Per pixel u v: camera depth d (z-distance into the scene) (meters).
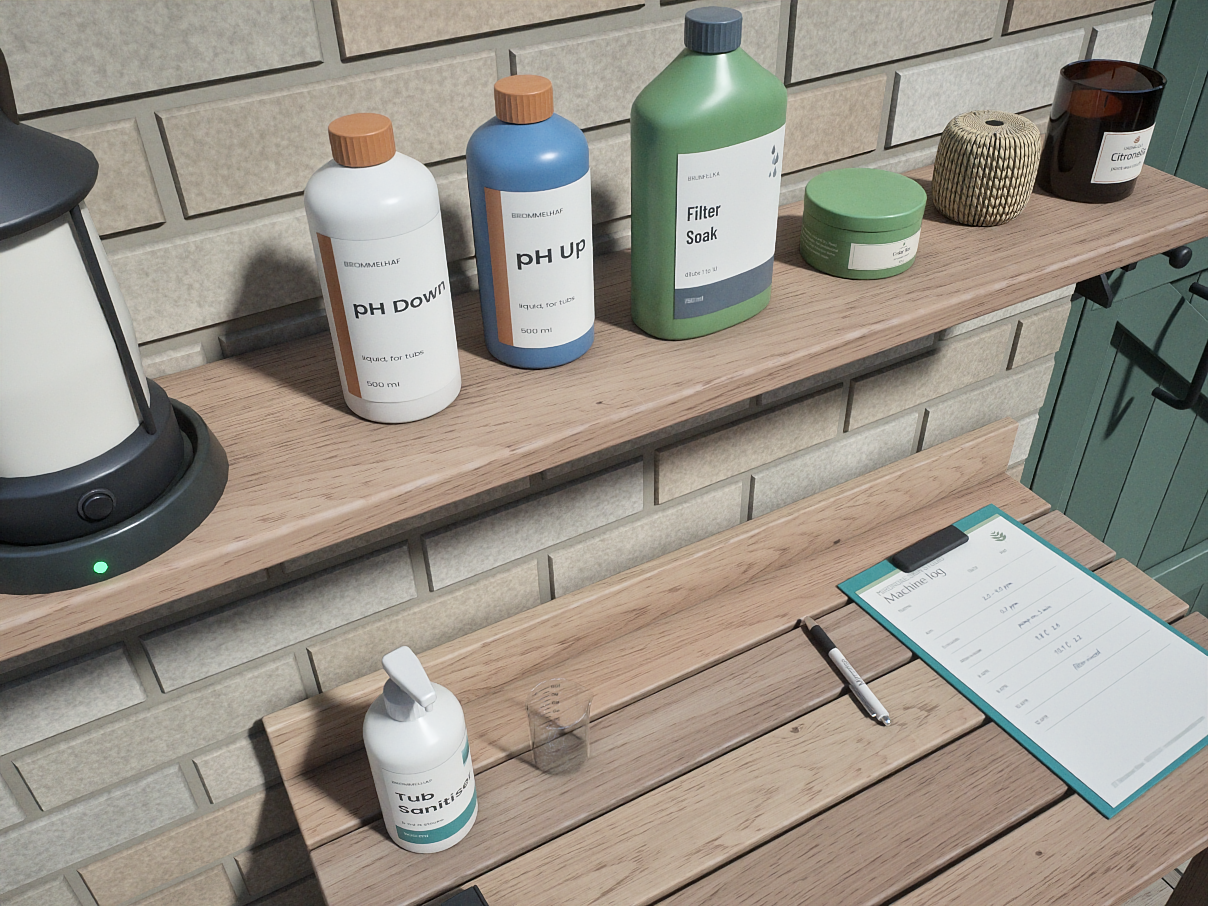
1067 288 1.128
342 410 0.648
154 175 0.623
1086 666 0.979
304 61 0.625
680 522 1.023
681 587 1.028
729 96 0.615
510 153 0.595
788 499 1.088
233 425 0.638
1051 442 1.375
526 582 0.963
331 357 0.696
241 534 0.560
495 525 0.904
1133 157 0.831
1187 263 1.192
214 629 0.818
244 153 0.637
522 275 0.635
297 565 0.825
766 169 0.657
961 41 0.867
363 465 0.604
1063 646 0.998
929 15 0.836
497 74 0.691
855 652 1.003
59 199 0.460
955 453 1.137
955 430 1.169
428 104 0.676
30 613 0.518
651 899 0.817
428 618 0.926
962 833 0.851
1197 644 0.997
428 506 0.603
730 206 0.654
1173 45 1.069
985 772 0.895
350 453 0.613
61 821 0.846
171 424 0.570
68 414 0.508
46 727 0.790
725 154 0.630
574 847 0.849
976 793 0.880
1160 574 1.788
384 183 0.555
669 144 0.619
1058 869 0.824
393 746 0.774
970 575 1.076
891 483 1.108
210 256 0.661
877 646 1.009
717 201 0.647
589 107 0.733
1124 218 0.830
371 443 0.620
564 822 0.867
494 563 0.928
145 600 0.544
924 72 0.866
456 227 0.733
